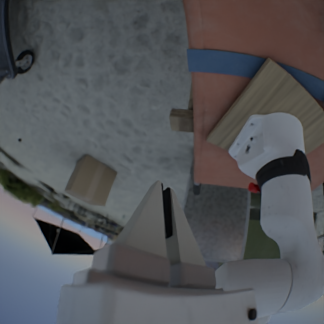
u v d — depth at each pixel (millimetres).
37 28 508
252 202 1681
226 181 625
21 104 1307
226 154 476
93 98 1109
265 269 166
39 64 813
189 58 245
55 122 1517
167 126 1219
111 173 2215
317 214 1872
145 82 904
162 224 70
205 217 1047
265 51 183
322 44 95
